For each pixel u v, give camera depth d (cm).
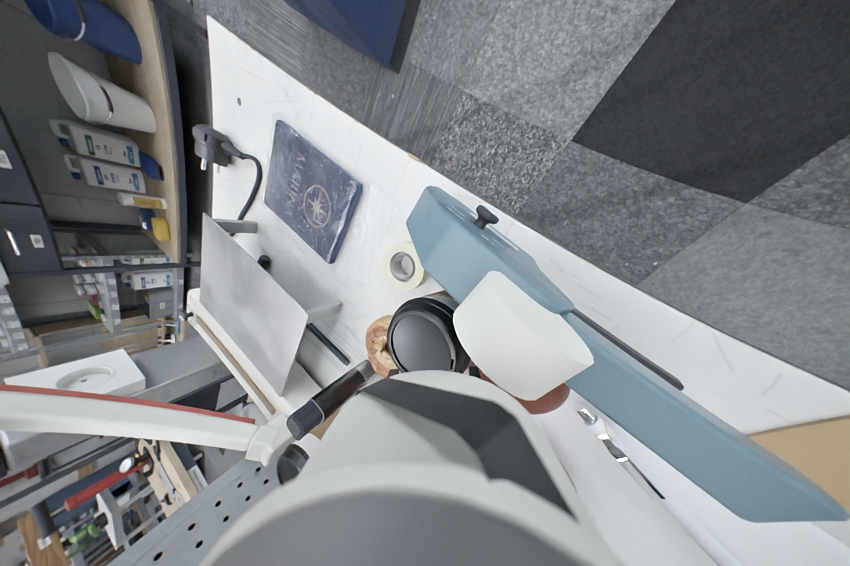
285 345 32.3
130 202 198.3
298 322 29.7
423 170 24.0
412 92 111.6
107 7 161.5
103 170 203.9
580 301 19.8
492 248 13.0
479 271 12.6
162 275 260.8
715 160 74.8
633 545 22.3
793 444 16.6
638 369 11.7
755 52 70.2
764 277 75.7
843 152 68.1
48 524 137.9
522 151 95.1
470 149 104.2
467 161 105.8
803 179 70.4
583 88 83.9
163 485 157.3
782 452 16.9
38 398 29.8
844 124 67.5
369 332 28.8
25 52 180.5
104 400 31.3
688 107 75.2
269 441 33.1
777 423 16.8
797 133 69.6
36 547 144.2
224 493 38.8
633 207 83.6
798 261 73.1
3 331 219.2
